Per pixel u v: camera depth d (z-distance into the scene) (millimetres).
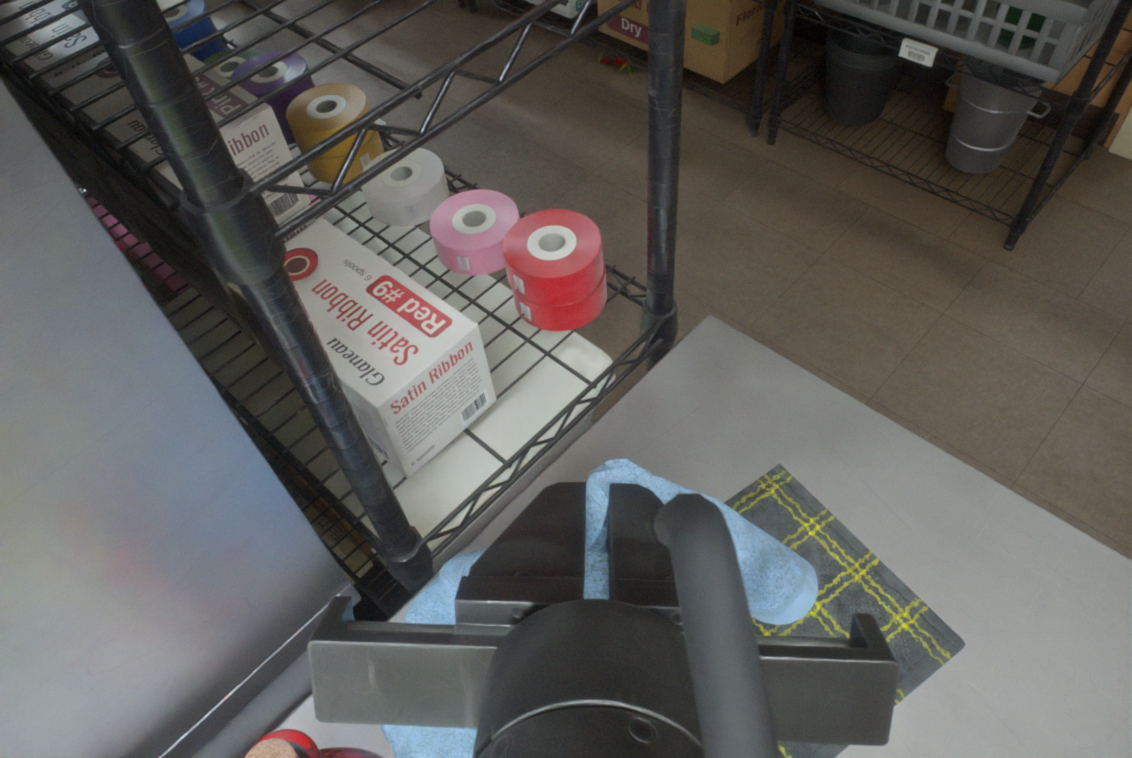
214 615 509
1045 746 500
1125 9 1472
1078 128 2149
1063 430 1637
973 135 1890
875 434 645
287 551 530
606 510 288
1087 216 1989
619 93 2480
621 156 2294
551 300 734
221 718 573
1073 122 1661
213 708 562
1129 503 1530
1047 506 1541
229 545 485
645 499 286
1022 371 1732
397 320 653
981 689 523
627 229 2110
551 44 2682
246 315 720
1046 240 1953
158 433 403
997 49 1689
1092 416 1650
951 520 595
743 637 77
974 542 584
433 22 2838
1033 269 1902
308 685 944
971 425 1663
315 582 572
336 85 930
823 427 654
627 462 309
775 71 2475
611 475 299
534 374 910
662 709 171
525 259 729
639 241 2079
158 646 485
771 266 1984
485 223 816
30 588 394
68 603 417
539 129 2406
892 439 641
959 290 1883
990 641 541
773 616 361
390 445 646
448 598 567
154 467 412
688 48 2304
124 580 437
